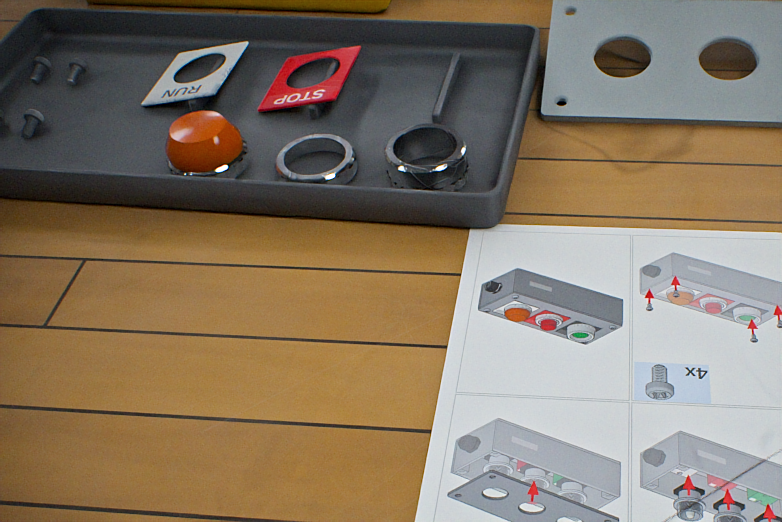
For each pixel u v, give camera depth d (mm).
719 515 292
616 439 314
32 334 361
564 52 462
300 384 338
